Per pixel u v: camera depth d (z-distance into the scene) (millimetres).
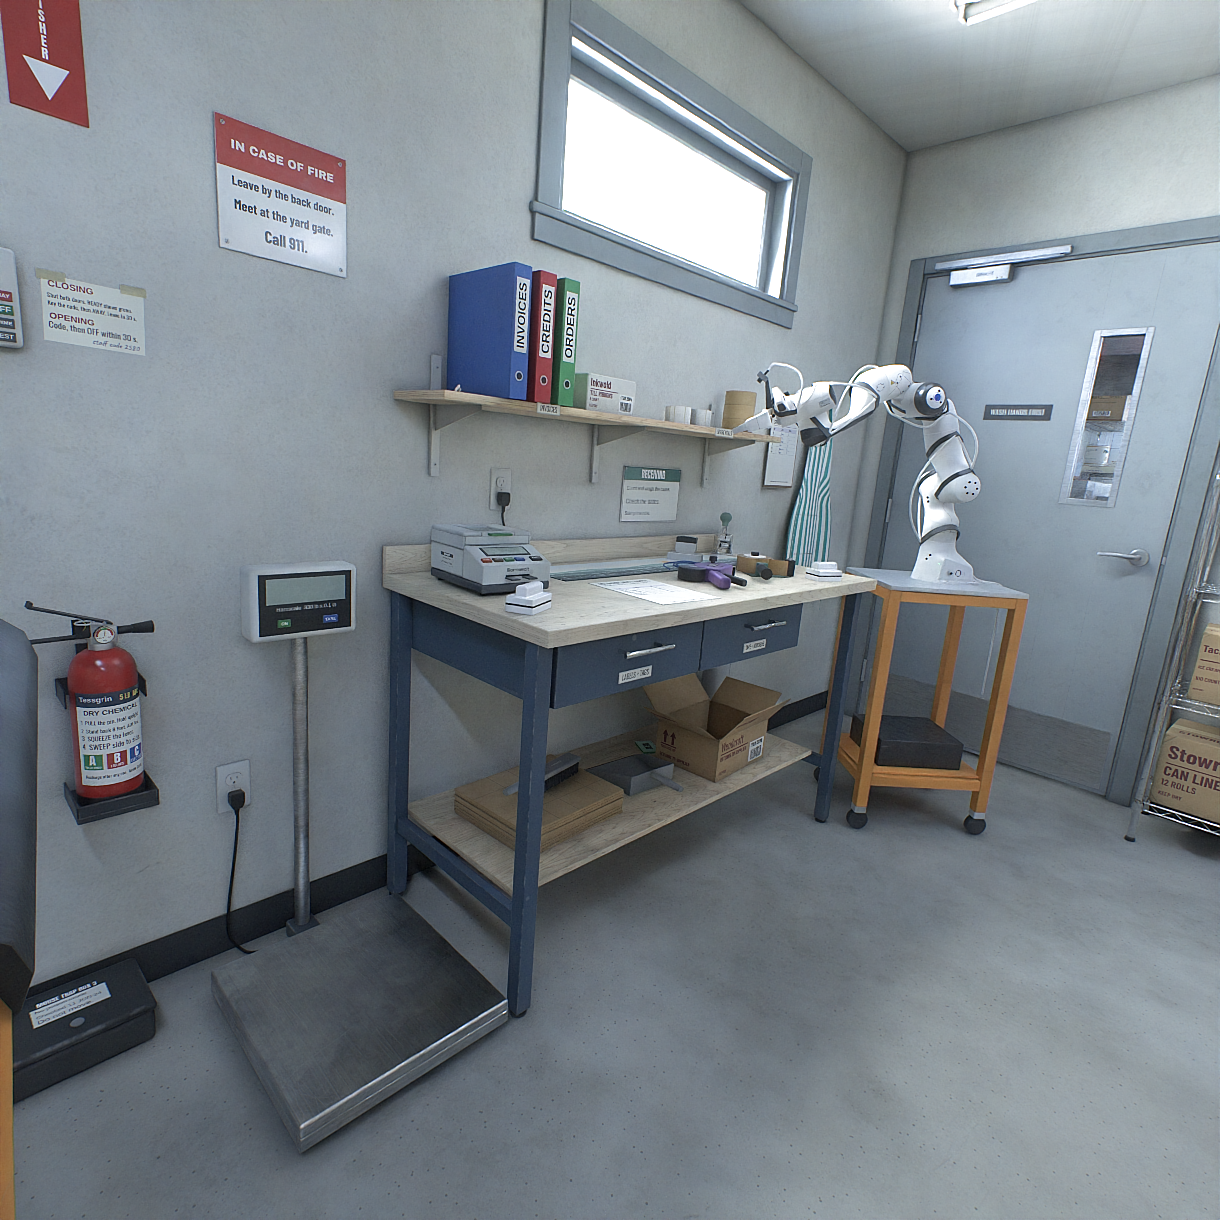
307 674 1603
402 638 1784
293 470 1585
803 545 3200
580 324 2083
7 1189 113
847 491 3474
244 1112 1301
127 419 1351
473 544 1642
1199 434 2598
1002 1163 1319
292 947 1611
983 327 3080
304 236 1503
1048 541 2979
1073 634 2946
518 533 1719
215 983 1507
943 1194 1253
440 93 1655
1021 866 2347
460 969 1582
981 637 3198
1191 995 1806
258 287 1465
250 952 1687
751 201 2657
